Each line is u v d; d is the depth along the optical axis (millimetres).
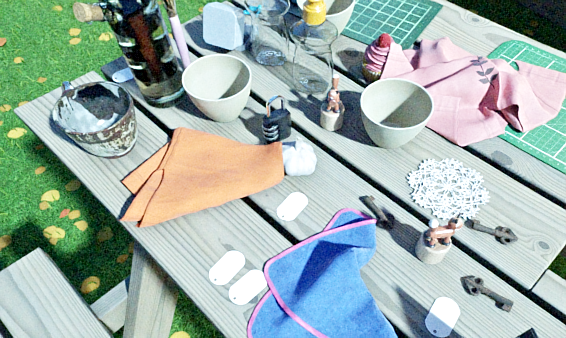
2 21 1987
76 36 1947
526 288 515
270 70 728
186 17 2008
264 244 544
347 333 478
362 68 708
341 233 547
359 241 541
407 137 581
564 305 501
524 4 2038
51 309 809
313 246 538
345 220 561
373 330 474
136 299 833
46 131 652
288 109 678
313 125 659
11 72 1813
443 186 591
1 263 1343
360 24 789
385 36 651
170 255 537
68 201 1465
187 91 600
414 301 503
